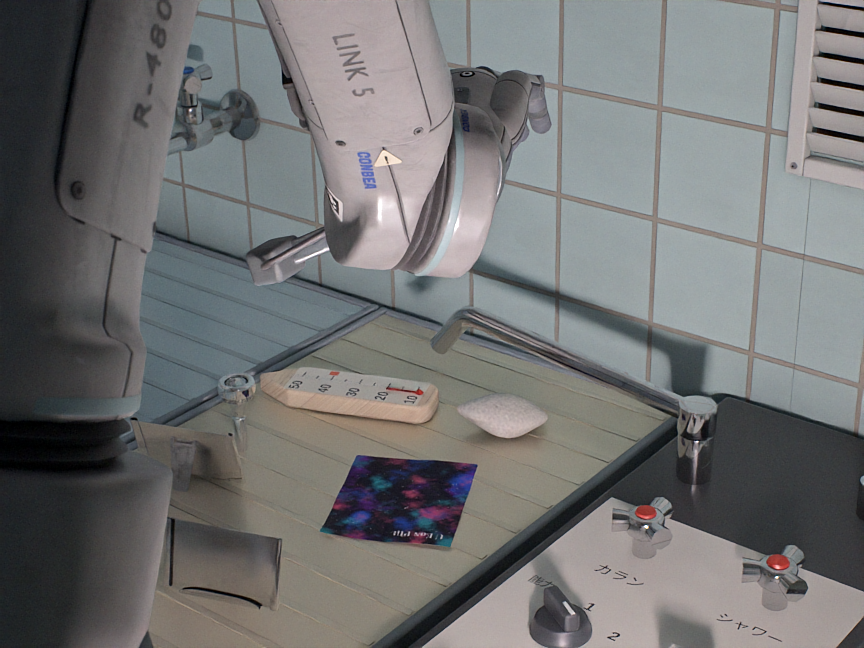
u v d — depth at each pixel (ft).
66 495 1.125
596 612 3.563
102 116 1.186
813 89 3.967
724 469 4.108
